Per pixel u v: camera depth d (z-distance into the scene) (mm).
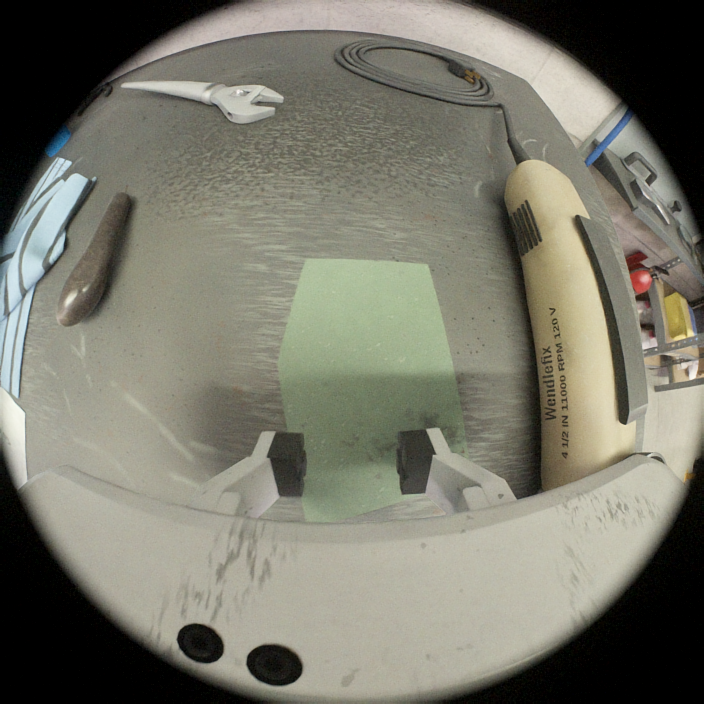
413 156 184
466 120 205
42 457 110
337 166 174
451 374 153
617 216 585
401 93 203
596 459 98
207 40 230
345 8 206
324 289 154
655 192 351
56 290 136
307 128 181
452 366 154
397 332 154
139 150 166
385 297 157
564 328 122
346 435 142
